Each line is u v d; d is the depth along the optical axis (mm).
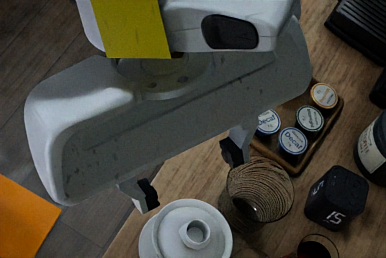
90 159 524
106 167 534
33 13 2220
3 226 1145
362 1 1304
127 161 540
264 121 1129
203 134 559
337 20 1258
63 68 2168
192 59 529
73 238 1961
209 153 1118
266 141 1147
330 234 1114
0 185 1171
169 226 973
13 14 2200
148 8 451
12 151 2018
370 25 1251
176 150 555
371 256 1117
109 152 528
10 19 2190
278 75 563
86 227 1984
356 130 1208
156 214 1028
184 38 466
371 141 1135
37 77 2133
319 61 1248
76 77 520
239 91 554
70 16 2250
